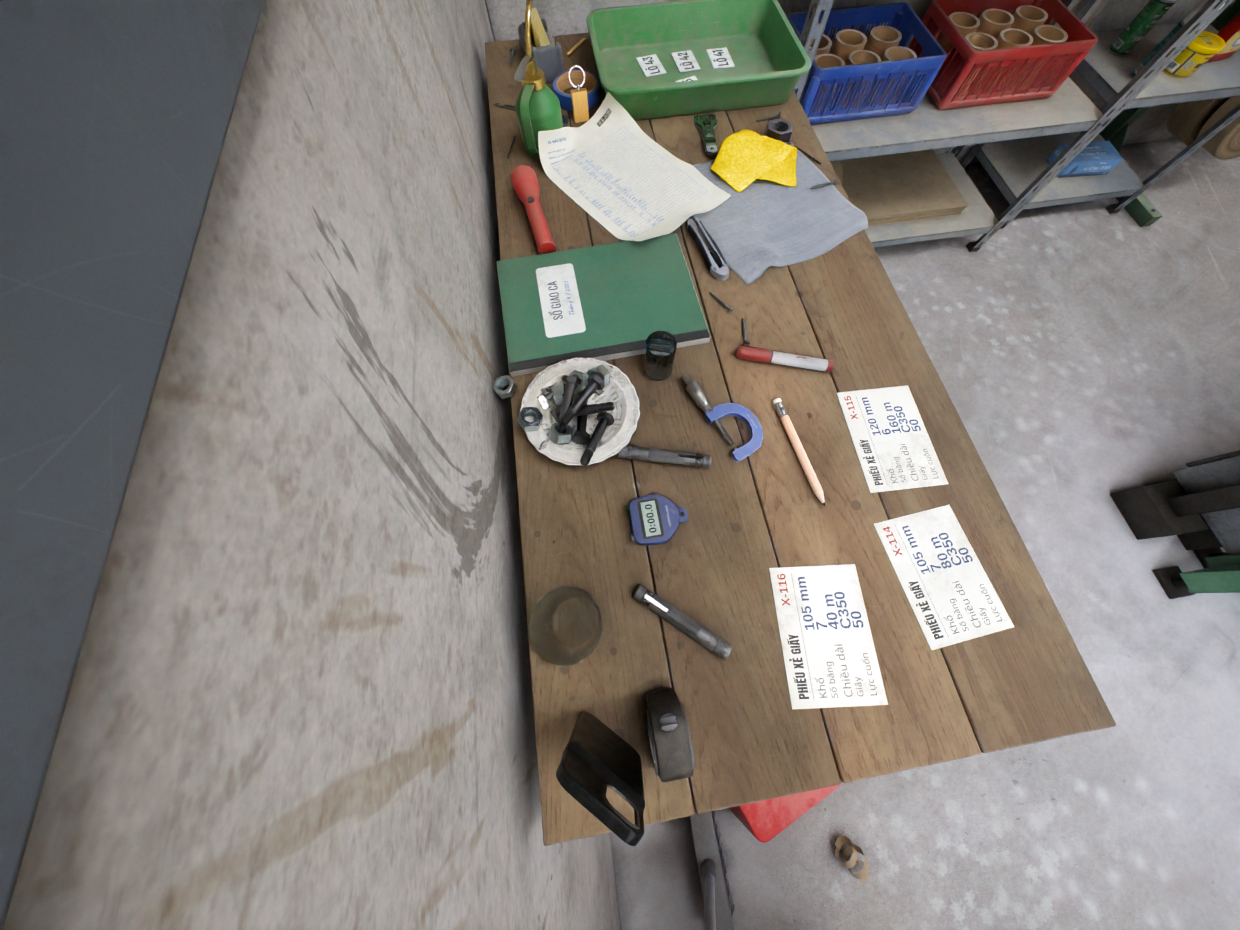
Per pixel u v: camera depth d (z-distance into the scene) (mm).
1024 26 1273
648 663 450
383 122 336
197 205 129
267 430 170
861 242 671
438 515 323
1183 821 1072
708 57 853
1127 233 1814
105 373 97
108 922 99
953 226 1656
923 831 1065
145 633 116
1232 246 1785
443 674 290
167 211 119
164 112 122
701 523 506
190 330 144
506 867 349
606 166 737
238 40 157
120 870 103
